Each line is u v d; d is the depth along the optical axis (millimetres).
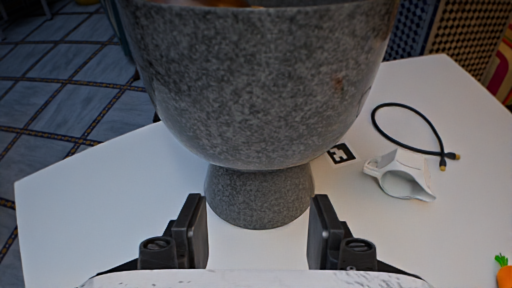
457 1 876
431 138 665
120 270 120
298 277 92
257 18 229
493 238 570
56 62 2097
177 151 643
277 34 242
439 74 765
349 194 602
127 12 260
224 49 255
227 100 304
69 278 539
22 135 1788
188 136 374
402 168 541
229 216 564
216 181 540
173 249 120
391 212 588
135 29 272
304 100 308
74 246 562
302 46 255
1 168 1687
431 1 890
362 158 637
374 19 256
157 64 293
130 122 1786
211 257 552
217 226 575
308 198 576
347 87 315
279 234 569
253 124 330
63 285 534
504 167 641
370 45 282
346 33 255
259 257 552
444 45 1032
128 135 665
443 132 674
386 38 299
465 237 570
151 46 277
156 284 88
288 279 91
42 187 616
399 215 586
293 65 270
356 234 569
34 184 620
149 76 320
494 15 969
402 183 610
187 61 274
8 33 2395
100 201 599
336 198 598
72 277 539
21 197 608
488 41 1079
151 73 312
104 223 580
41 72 2057
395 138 661
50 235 572
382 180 597
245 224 564
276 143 357
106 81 1957
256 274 94
